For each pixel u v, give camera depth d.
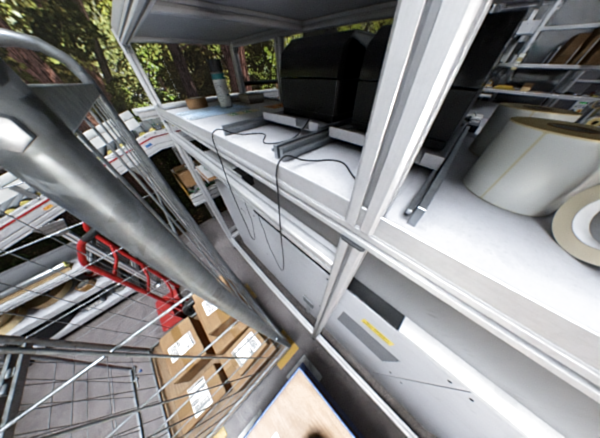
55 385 1.013
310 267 0.742
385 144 0.128
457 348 0.413
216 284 0.184
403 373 0.645
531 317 0.107
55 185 0.062
